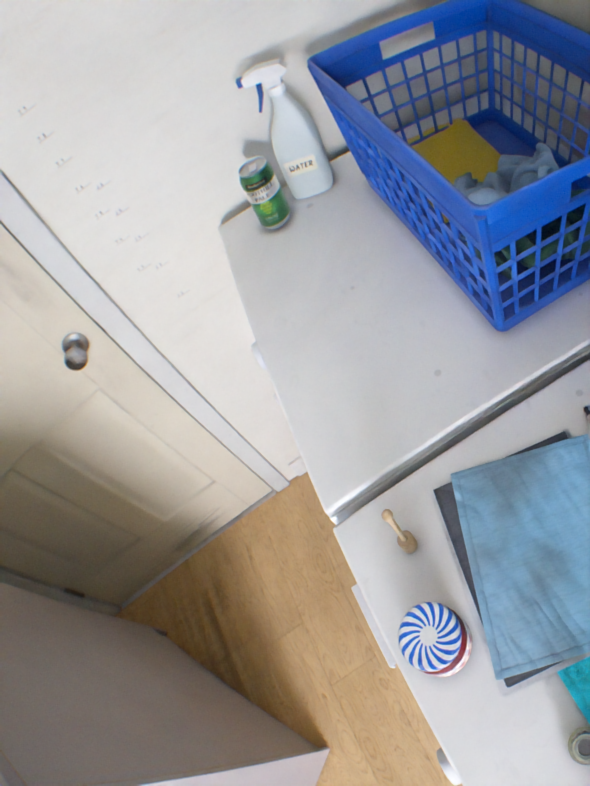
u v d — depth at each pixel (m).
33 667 0.669
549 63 0.885
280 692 1.457
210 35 0.589
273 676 1.475
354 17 0.711
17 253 0.611
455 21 0.704
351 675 1.475
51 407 0.874
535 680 0.536
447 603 0.572
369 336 0.710
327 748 1.380
